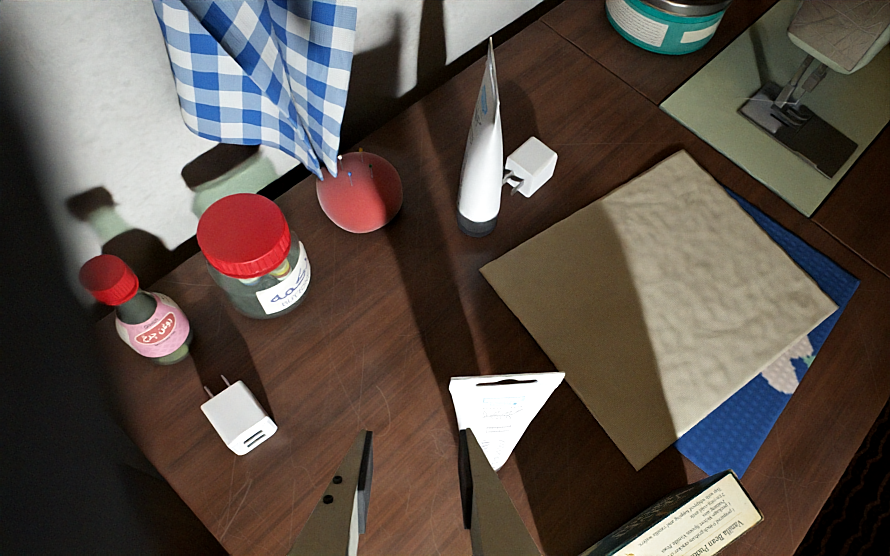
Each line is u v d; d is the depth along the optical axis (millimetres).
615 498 426
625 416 448
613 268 502
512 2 607
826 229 552
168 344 403
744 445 453
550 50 607
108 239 420
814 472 452
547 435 439
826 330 504
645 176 549
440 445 427
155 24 346
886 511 1241
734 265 518
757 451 452
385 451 420
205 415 416
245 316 450
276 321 451
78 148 361
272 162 496
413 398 439
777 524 432
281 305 436
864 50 478
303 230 486
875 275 537
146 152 397
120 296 350
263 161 487
